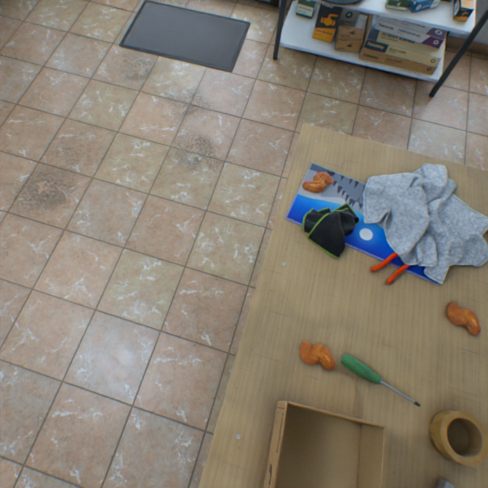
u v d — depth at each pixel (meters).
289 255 1.004
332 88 2.377
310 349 0.893
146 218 1.972
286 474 0.796
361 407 0.856
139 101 2.294
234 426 0.834
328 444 0.821
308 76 2.414
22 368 1.657
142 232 1.939
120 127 2.213
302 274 0.983
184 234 1.941
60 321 1.744
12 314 1.752
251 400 0.857
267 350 0.902
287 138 2.208
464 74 2.456
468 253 1.002
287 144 2.191
